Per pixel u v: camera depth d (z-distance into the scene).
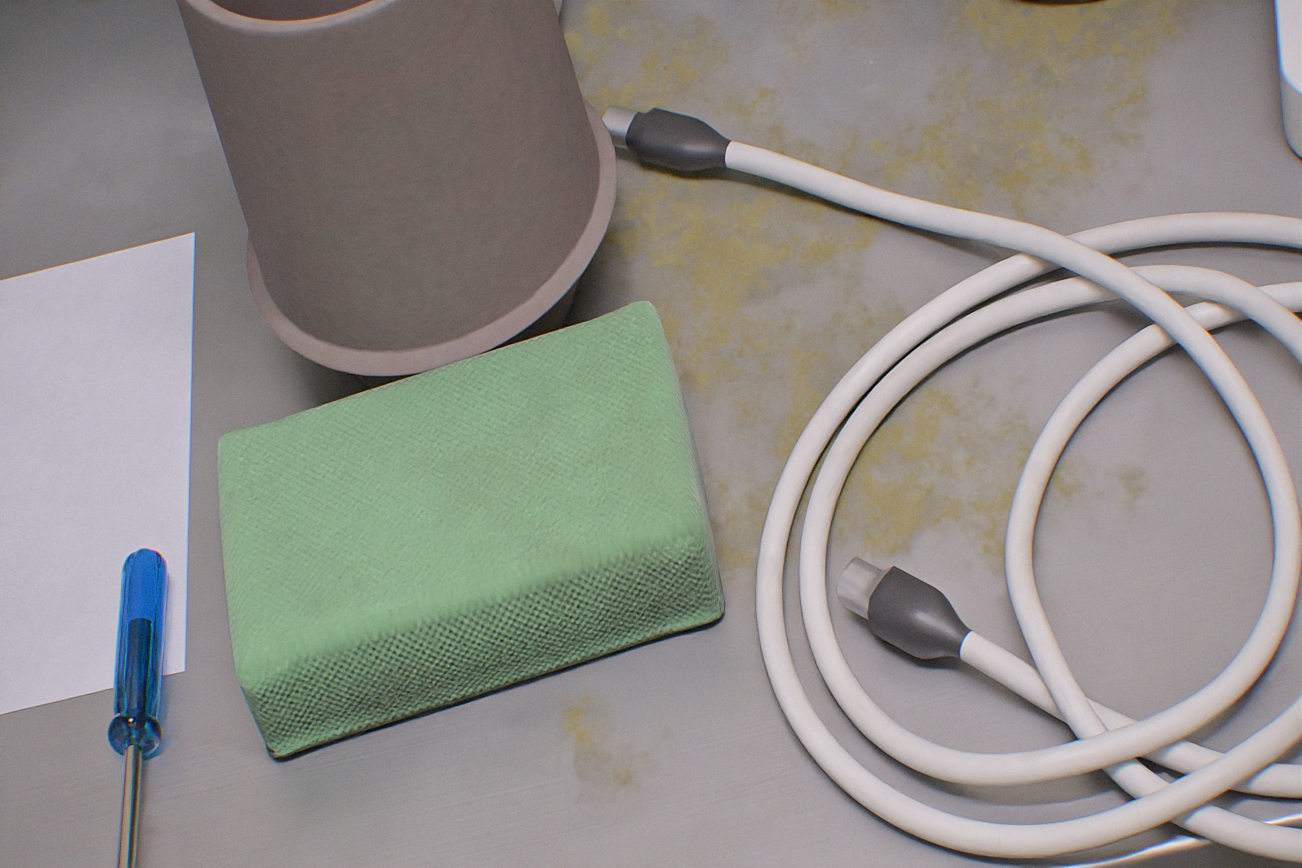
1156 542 0.669
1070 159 0.741
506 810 0.664
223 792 0.683
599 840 0.654
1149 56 0.756
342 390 0.748
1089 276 0.703
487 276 0.701
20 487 0.751
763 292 0.737
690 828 0.651
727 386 0.722
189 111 0.820
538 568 0.663
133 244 0.794
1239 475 0.675
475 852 0.659
